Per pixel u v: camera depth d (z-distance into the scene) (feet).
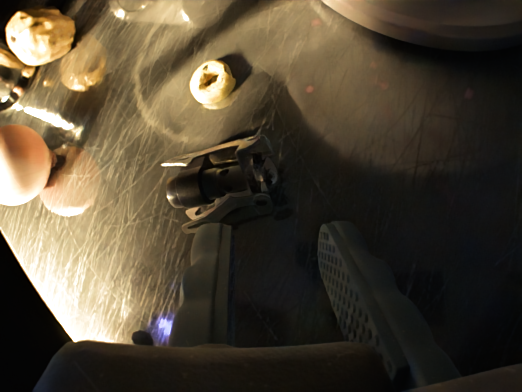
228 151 0.749
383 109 0.664
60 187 0.904
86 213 0.846
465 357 0.516
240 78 0.781
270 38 0.781
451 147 0.607
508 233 0.539
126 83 0.899
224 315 0.240
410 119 0.643
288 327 0.631
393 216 0.617
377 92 0.675
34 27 0.864
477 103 0.605
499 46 0.576
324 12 0.754
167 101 0.834
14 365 4.710
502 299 0.518
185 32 0.872
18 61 1.029
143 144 0.828
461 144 0.601
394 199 0.623
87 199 0.855
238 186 0.630
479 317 0.525
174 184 0.650
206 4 0.875
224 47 0.817
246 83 0.773
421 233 0.594
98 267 0.798
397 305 0.246
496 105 0.591
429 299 0.563
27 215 0.939
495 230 0.549
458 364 0.517
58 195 0.901
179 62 0.852
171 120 0.816
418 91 0.648
